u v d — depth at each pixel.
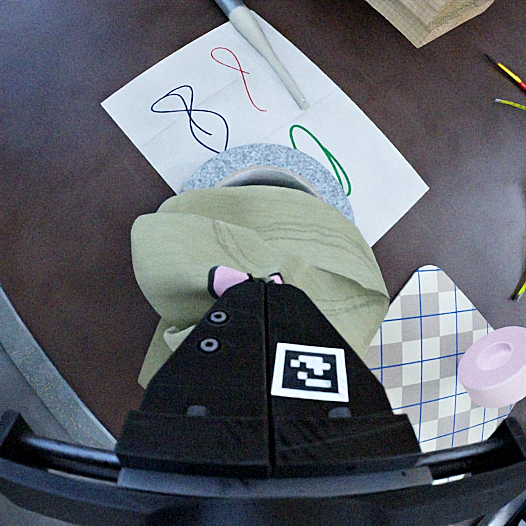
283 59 0.254
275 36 0.255
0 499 0.113
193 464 0.061
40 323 0.216
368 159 0.253
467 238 0.258
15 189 0.222
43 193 0.224
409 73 0.267
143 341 0.224
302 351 0.101
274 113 0.248
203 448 0.063
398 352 0.240
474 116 0.272
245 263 0.174
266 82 0.250
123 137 0.234
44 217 0.223
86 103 0.233
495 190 0.267
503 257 0.262
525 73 0.291
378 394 0.086
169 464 0.061
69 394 0.210
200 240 0.170
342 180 0.249
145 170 0.234
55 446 0.068
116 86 0.237
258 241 0.184
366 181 0.251
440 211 0.257
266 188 0.192
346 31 0.264
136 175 0.233
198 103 0.243
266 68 0.251
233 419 0.071
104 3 0.243
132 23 0.244
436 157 0.262
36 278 0.219
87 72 0.236
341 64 0.260
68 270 0.222
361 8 0.270
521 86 0.283
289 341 0.106
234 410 0.080
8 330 0.209
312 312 0.120
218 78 0.246
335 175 0.249
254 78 0.249
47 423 0.196
